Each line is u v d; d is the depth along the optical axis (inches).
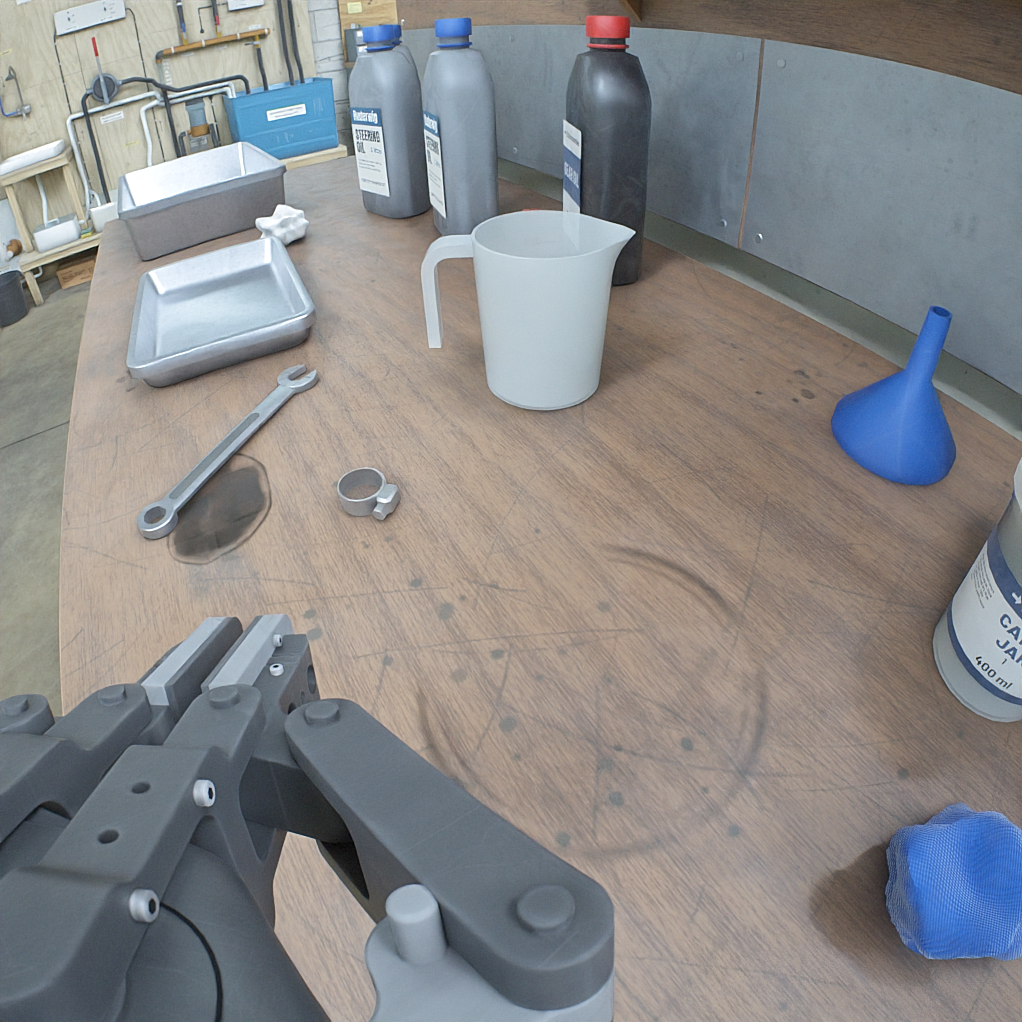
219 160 36.01
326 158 137.53
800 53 15.20
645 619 10.15
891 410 12.46
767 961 5.38
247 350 17.73
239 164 36.87
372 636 10.15
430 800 2.35
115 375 18.03
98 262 27.94
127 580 11.14
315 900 6.48
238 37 124.39
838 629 9.48
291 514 12.67
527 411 15.29
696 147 20.55
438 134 22.22
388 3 141.45
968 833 5.02
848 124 14.86
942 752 7.22
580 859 6.92
